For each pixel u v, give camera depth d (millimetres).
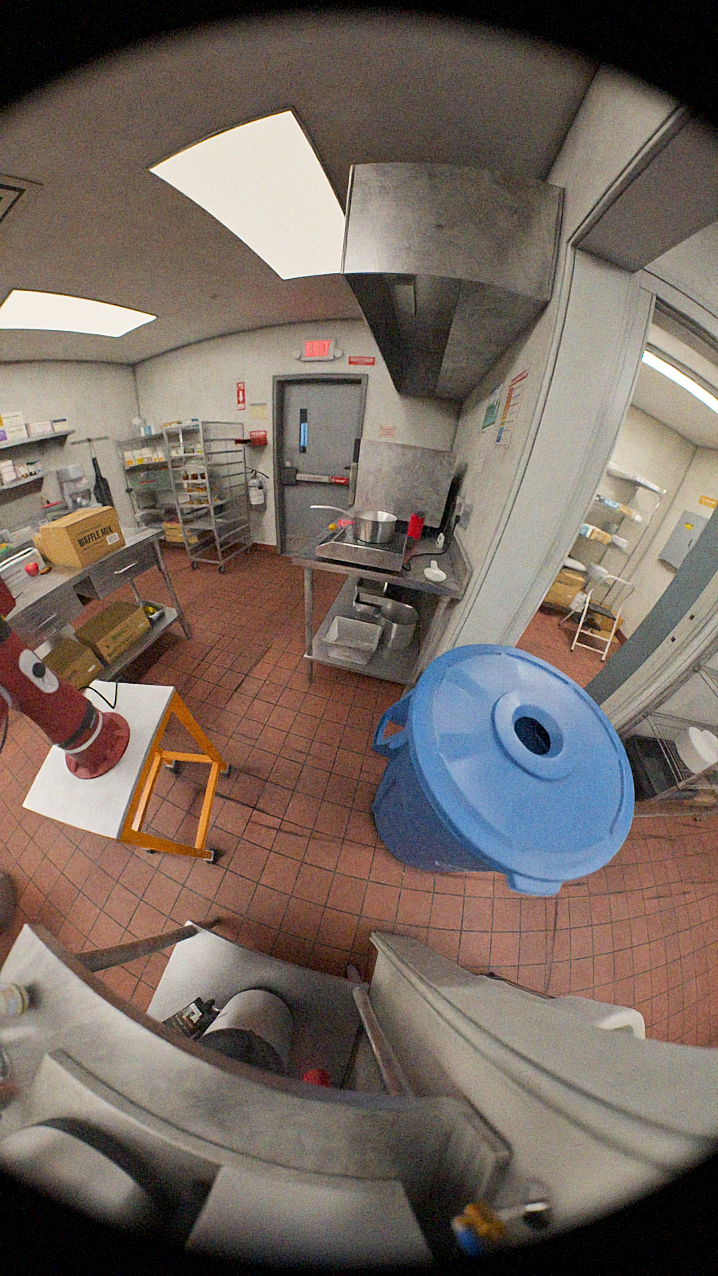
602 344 269
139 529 1349
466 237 238
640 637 1111
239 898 758
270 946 632
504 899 773
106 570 1056
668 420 1141
